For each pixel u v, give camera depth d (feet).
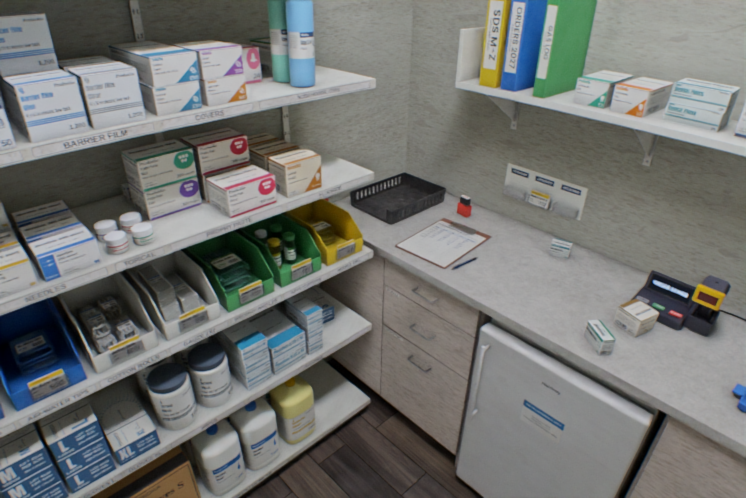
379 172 7.463
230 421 6.262
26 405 3.703
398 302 6.149
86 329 4.489
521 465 5.331
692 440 3.856
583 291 5.183
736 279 4.849
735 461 3.640
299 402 6.176
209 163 4.516
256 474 6.093
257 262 5.197
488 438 5.591
